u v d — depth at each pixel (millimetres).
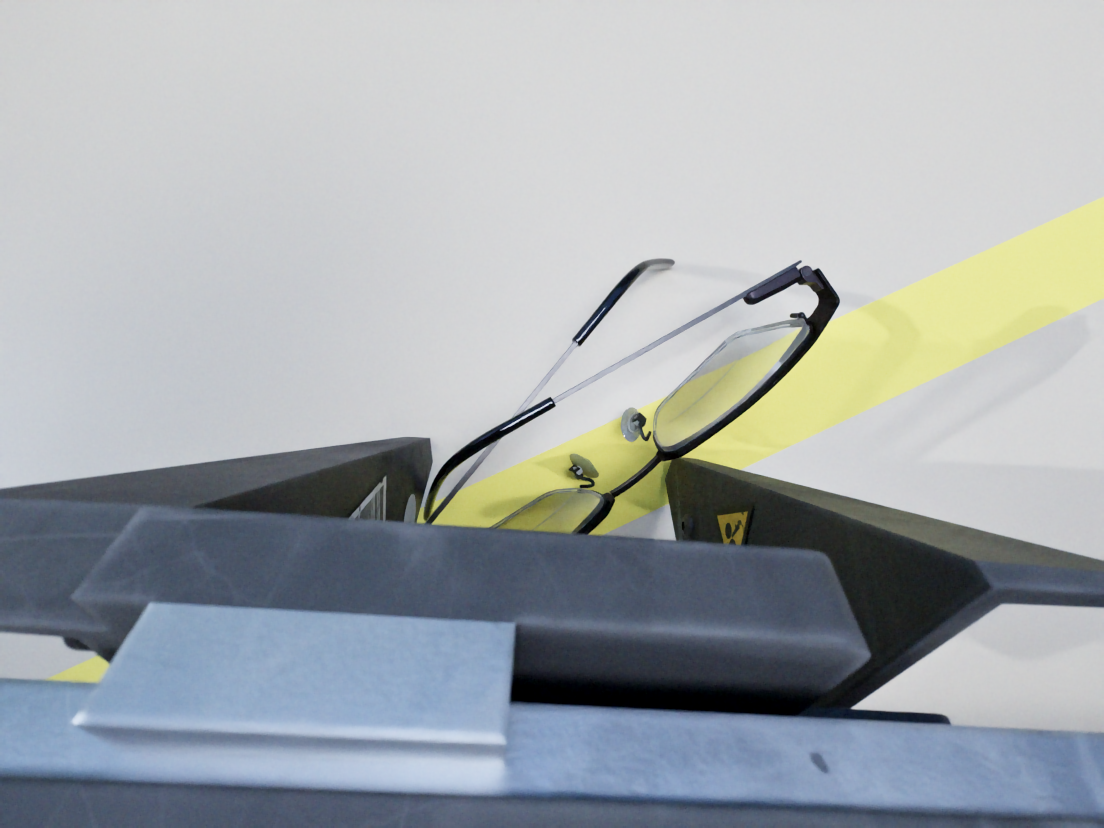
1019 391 156
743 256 163
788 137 169
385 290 160
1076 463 153
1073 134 169
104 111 170
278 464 68
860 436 154
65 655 144
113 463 152
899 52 174
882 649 54
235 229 163
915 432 154
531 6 176
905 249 163
